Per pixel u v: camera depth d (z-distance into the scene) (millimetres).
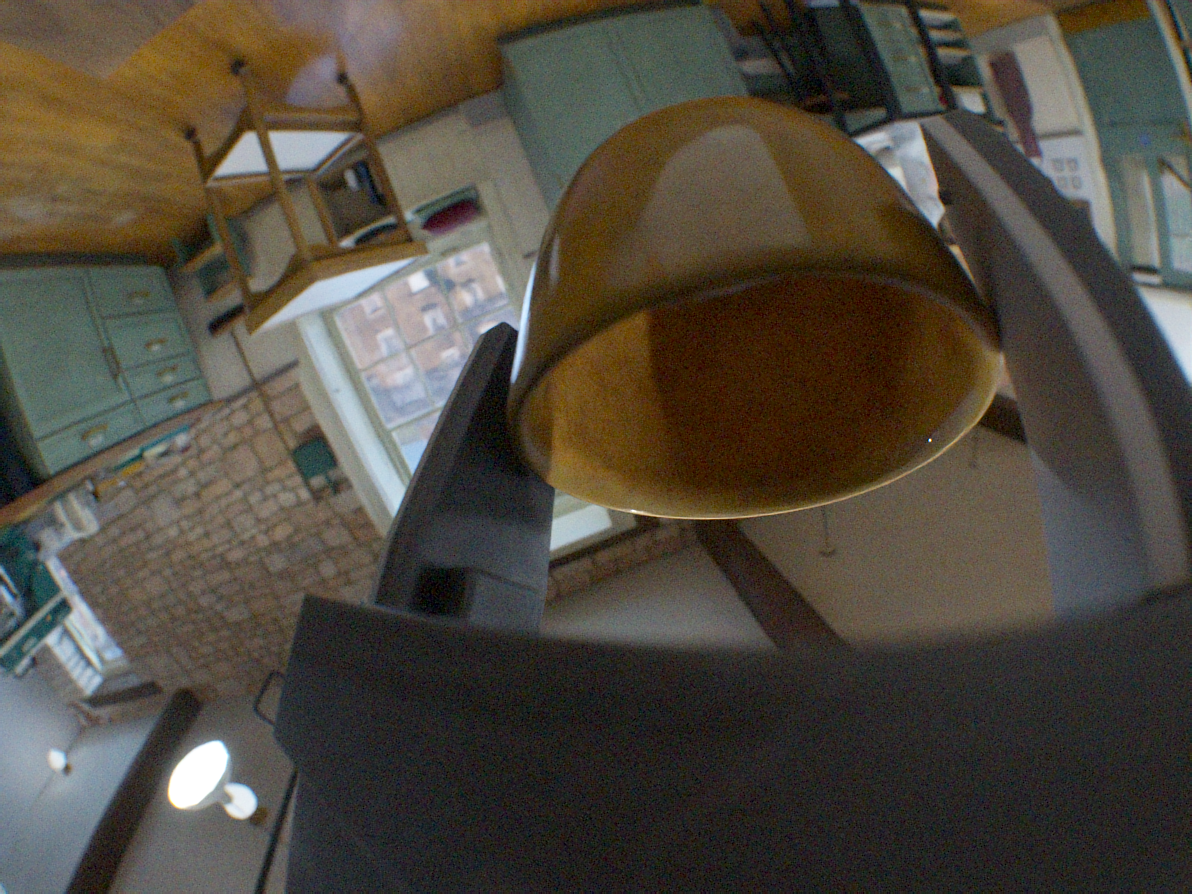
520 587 75
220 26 701
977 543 1953
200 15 612
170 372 1689
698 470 108
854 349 93
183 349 1811
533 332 57
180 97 872
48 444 931
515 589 74
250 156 1171
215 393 2292
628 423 106
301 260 1142
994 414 2598
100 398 1226
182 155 1170
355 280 1462
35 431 881
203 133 1134
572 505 3216
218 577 2703
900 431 80
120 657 3235
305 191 2019
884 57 1568
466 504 78
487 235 2621
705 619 2404
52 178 716
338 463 2586
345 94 1441
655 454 107
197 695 3015
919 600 1865
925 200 1408
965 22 1671
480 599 68
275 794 2011
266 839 1693
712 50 1531
